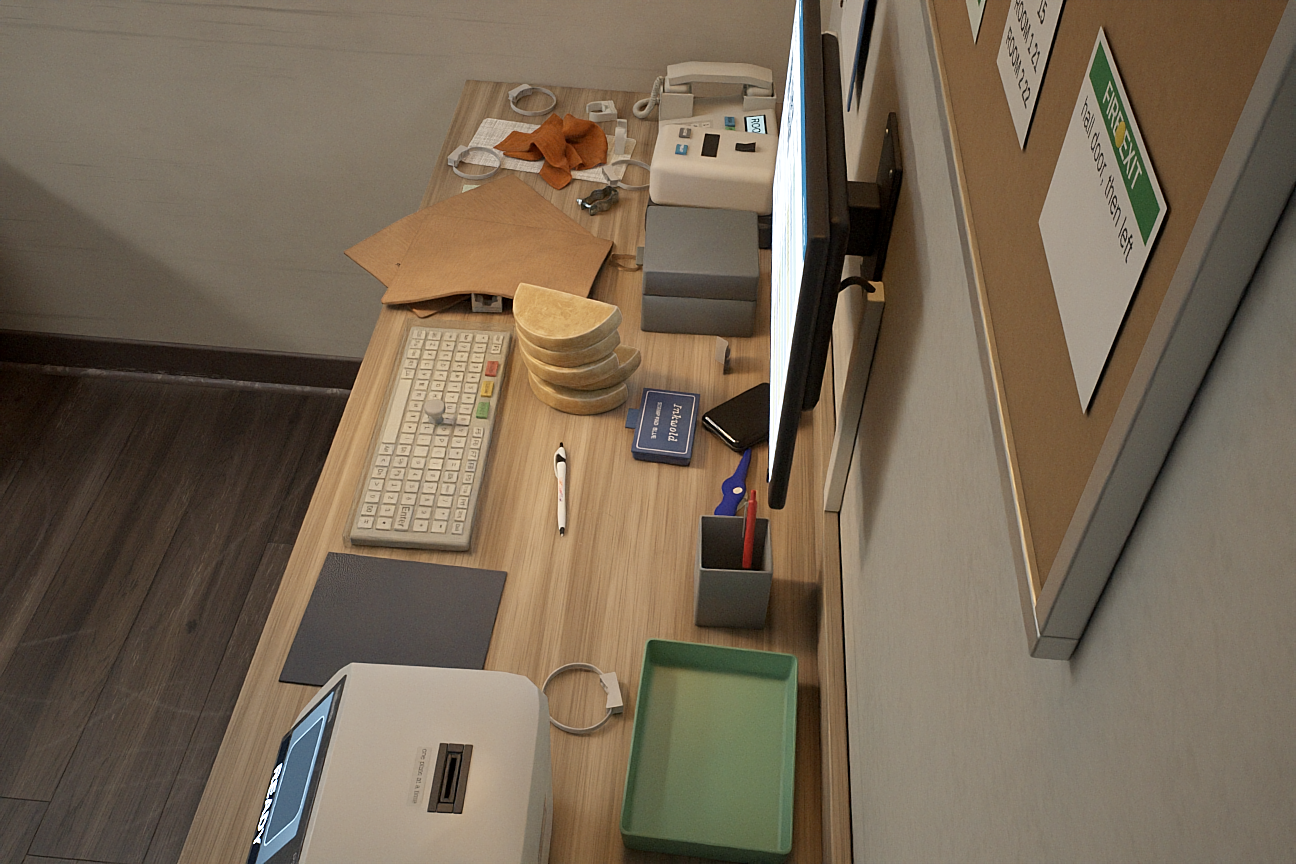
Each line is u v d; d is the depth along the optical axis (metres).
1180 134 0.423
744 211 1.678
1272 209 0.369
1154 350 0.417
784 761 1.194
